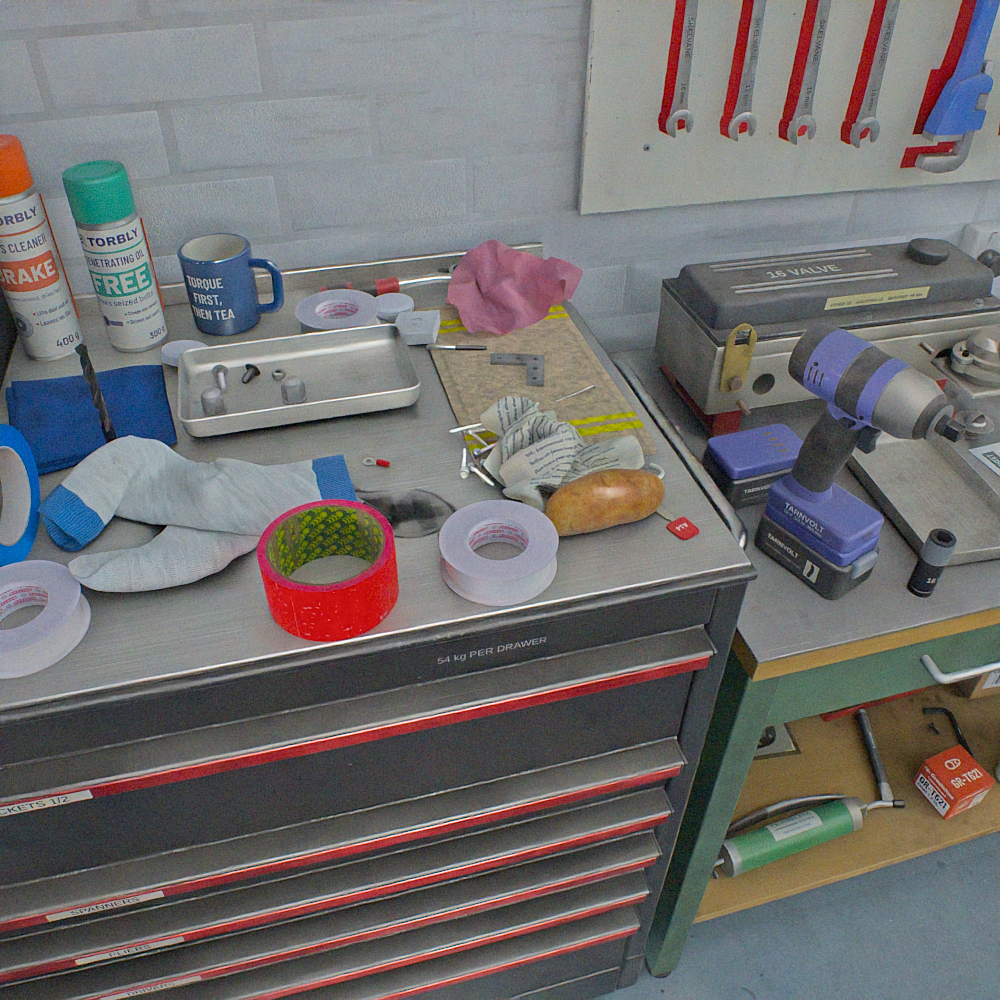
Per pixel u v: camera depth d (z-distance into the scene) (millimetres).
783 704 1008
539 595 706
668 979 1477
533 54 1047
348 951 985
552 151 1133
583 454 808
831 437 868
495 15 1008
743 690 956
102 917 826
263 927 914
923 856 1647
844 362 813
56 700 627
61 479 814
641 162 1140
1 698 621
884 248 1160
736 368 1054
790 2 1055
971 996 1449
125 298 947
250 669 653
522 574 685
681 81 1061
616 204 1169
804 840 1414
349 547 732
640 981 1474
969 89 1143
